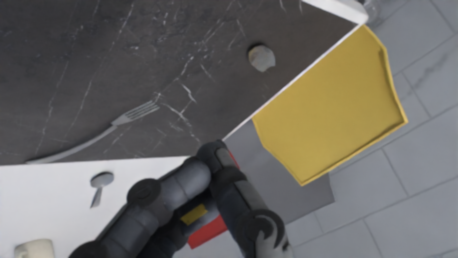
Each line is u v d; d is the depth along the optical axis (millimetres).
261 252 135
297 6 402
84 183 635
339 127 886
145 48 376
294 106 969
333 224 1697
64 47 336
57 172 561
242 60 460
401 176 1475
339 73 858
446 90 1360
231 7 366
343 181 1662
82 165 569
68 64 357
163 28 359
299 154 968
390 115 775
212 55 428
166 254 167
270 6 386
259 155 1773
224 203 159
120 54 371
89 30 328
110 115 467
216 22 379
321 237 1743
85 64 366
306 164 958
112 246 142
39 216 701
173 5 337
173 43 384
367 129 832
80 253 142
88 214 794
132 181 709
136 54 379
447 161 1355
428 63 1406
